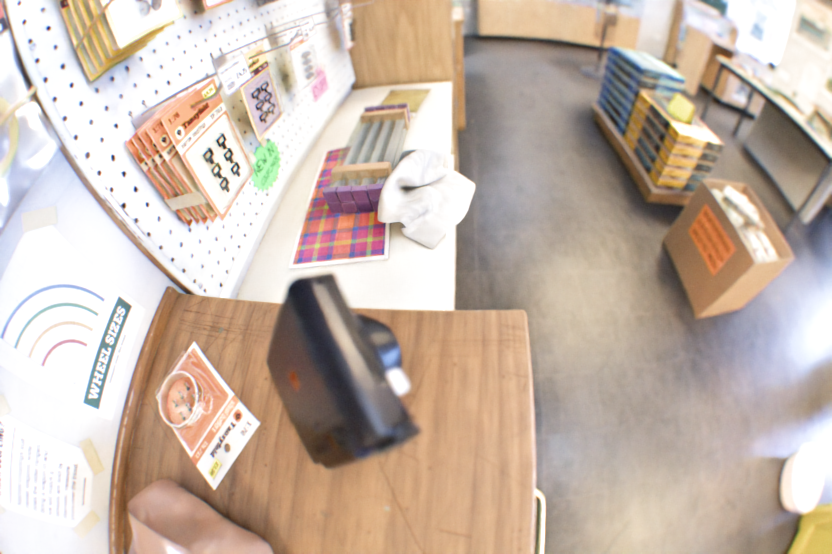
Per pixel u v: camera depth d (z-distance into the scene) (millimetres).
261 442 199
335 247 479
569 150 1781
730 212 845
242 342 259
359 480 183
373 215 516
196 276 326
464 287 1227
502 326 254
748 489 476
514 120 2047
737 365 823
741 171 1647
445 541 151
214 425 203
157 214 255
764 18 1937
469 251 1337
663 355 940
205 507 141
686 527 501
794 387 636
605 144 1824
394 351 204
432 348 248
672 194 1331
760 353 814
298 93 566
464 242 1371
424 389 226
